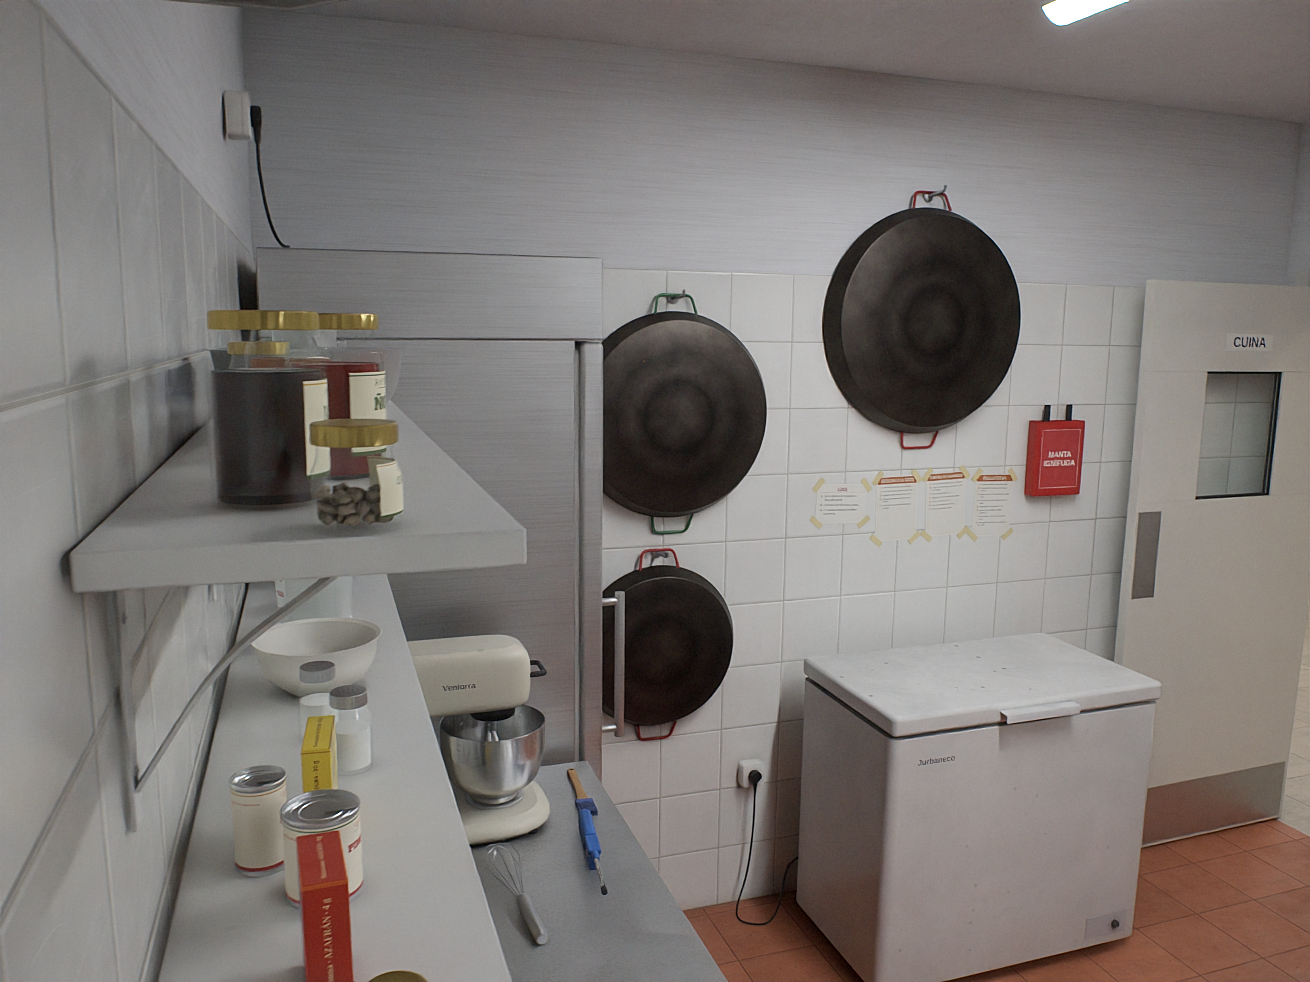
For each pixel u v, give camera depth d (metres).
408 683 1.300
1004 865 2.803
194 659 1.033
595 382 2.128
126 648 0.642
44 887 0.457
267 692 1.260
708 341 2.868
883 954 2.720
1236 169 3.481
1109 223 3.340
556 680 2.203
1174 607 3.479
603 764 3.040
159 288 0.896
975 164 3.142
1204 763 3.651
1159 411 3.321
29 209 0.482
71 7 0.608
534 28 2.590
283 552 0.547
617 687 2.293
